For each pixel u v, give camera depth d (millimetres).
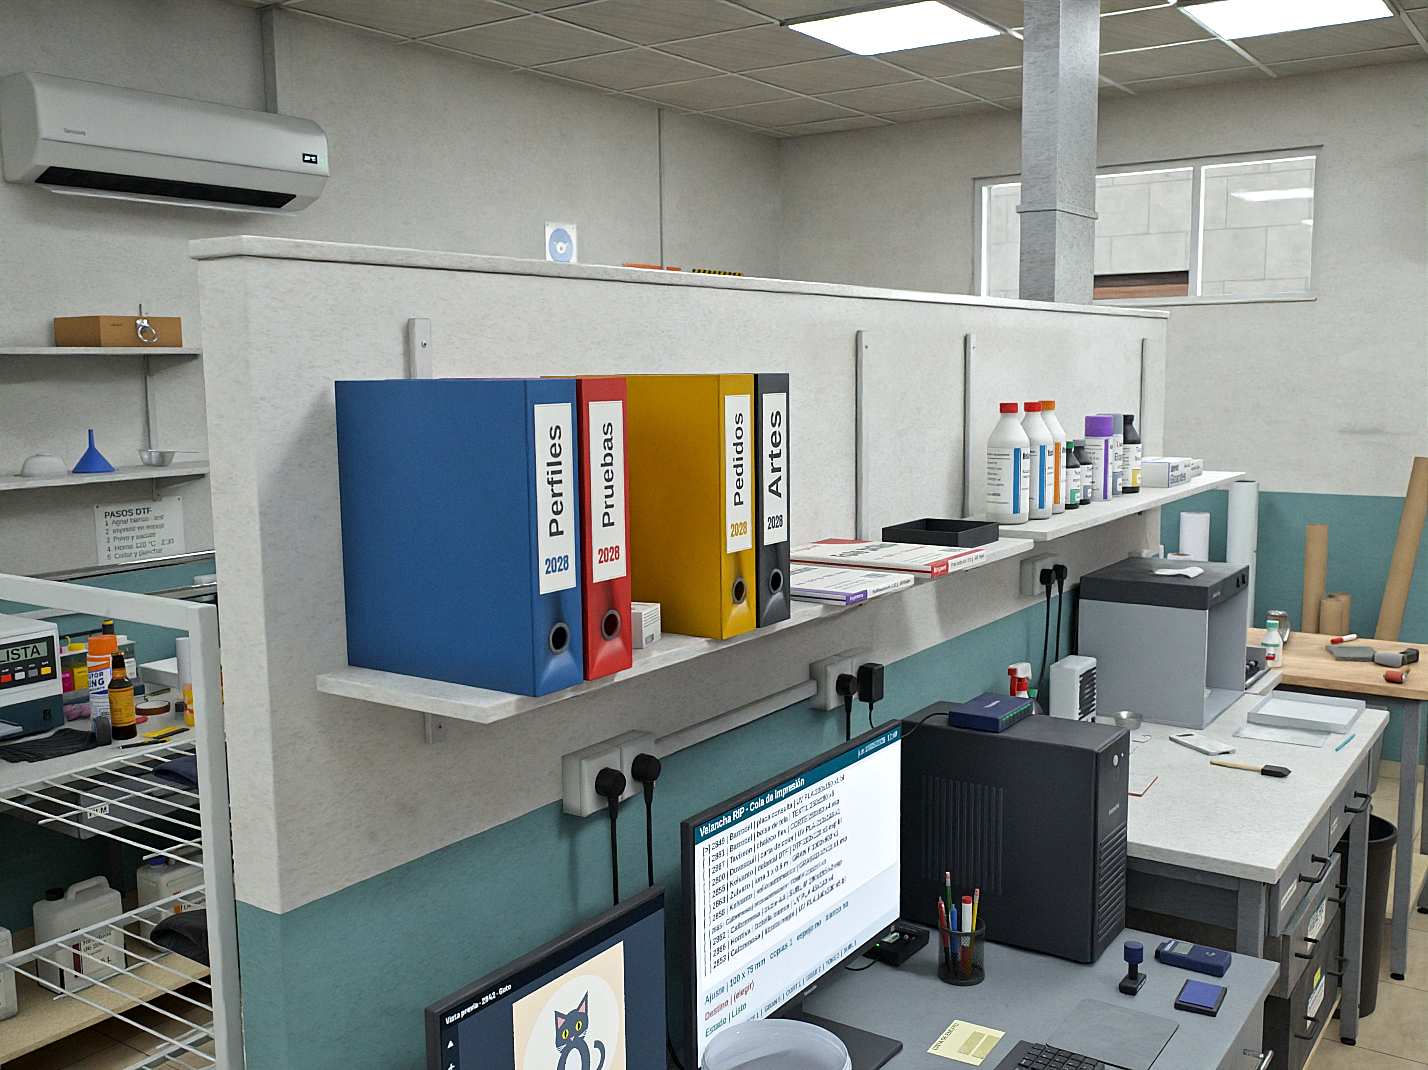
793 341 2281
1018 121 6418
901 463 2644
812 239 7124
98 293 4079
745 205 6937
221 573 1464
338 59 4760
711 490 1617
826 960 2095
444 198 5216
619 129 6062
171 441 4313
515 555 1352
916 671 2759
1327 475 5819
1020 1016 2214
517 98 5512
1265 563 6006
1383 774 5821
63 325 3911
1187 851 2505
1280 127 5769
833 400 2407
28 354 3768
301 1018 1506
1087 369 3489
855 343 2460
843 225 7010
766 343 2212
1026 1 3496
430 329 1580
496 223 5458
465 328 1648
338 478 1502
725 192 6781
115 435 4154
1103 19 4741
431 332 1602
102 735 3437
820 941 2075
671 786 2069
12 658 3467
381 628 1479
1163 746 3184
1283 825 2638
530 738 1794
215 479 1451
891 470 2610
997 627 3099
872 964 2403
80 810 1847
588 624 1420
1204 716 3319
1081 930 2383
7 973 3402
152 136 3968
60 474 3803
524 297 1731
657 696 2024
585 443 1397
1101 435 3140
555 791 1843
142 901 3809
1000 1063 2036
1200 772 2981
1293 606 5959
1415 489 5380
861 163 6911
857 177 6933
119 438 4165
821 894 2068
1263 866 2428
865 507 2498
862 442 2474
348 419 1471
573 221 5845
